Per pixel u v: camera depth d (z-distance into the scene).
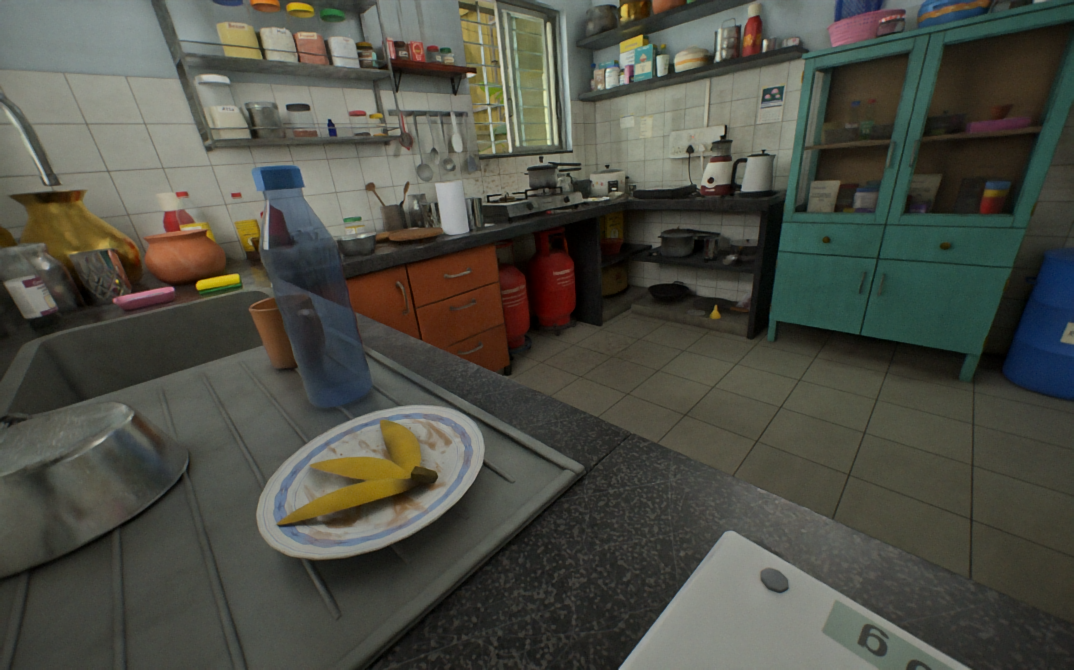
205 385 0.581
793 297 2.234
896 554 0.264
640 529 0.298
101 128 1.398
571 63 2.893
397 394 0.510
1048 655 0.208
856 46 1.739
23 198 1.135
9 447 0.336
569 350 2.538
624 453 0.376
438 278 1.816
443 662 0.228
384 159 2.097
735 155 2.580
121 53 1.400
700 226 2.884
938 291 1.816
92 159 1.398
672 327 2.732
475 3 2.504
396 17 2.003
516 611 0.251
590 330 2.806
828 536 0.280
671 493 0.327
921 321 1.890
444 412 0.424
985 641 0.216
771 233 2.291
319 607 0.262
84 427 0.356
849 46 1.754
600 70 2.853
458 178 2.427
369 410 0.480
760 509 0.306
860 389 1.883
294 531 0.298
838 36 1.853
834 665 0.182
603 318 2.898
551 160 2.939
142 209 1.509
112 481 0.342
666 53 2.673
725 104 2.526
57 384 0.806
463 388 0.514
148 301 1.041
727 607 0.209
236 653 0.238
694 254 2.780
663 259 2.725
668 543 0.286
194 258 1.236
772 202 2.191
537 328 2.782
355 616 0.255
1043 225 1.815
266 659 0.236
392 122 2.087
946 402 1.740
